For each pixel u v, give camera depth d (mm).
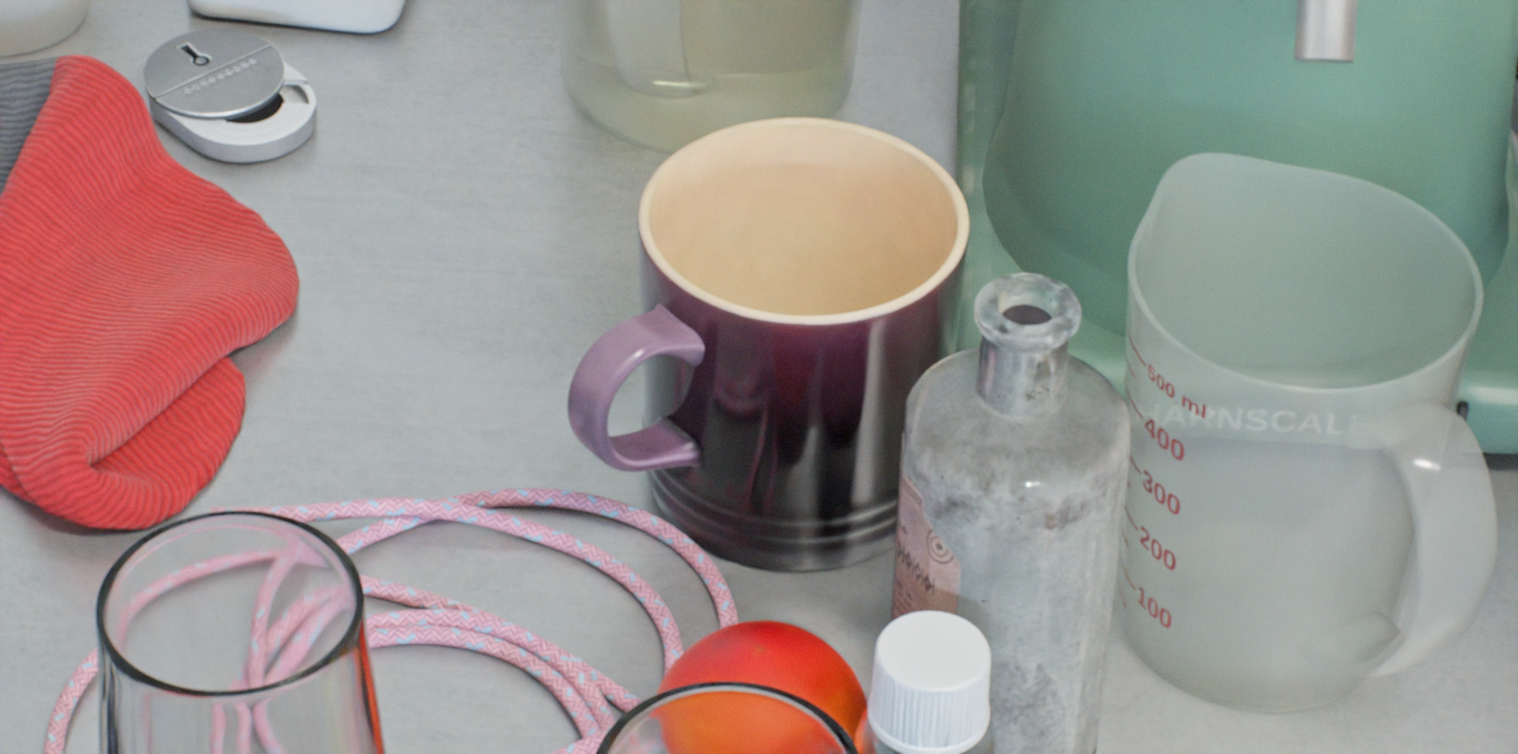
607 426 1041
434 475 1118
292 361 1154
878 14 1293
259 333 1153
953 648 955
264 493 1110
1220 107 1065
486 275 1186
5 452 1102
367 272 1186
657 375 1072
